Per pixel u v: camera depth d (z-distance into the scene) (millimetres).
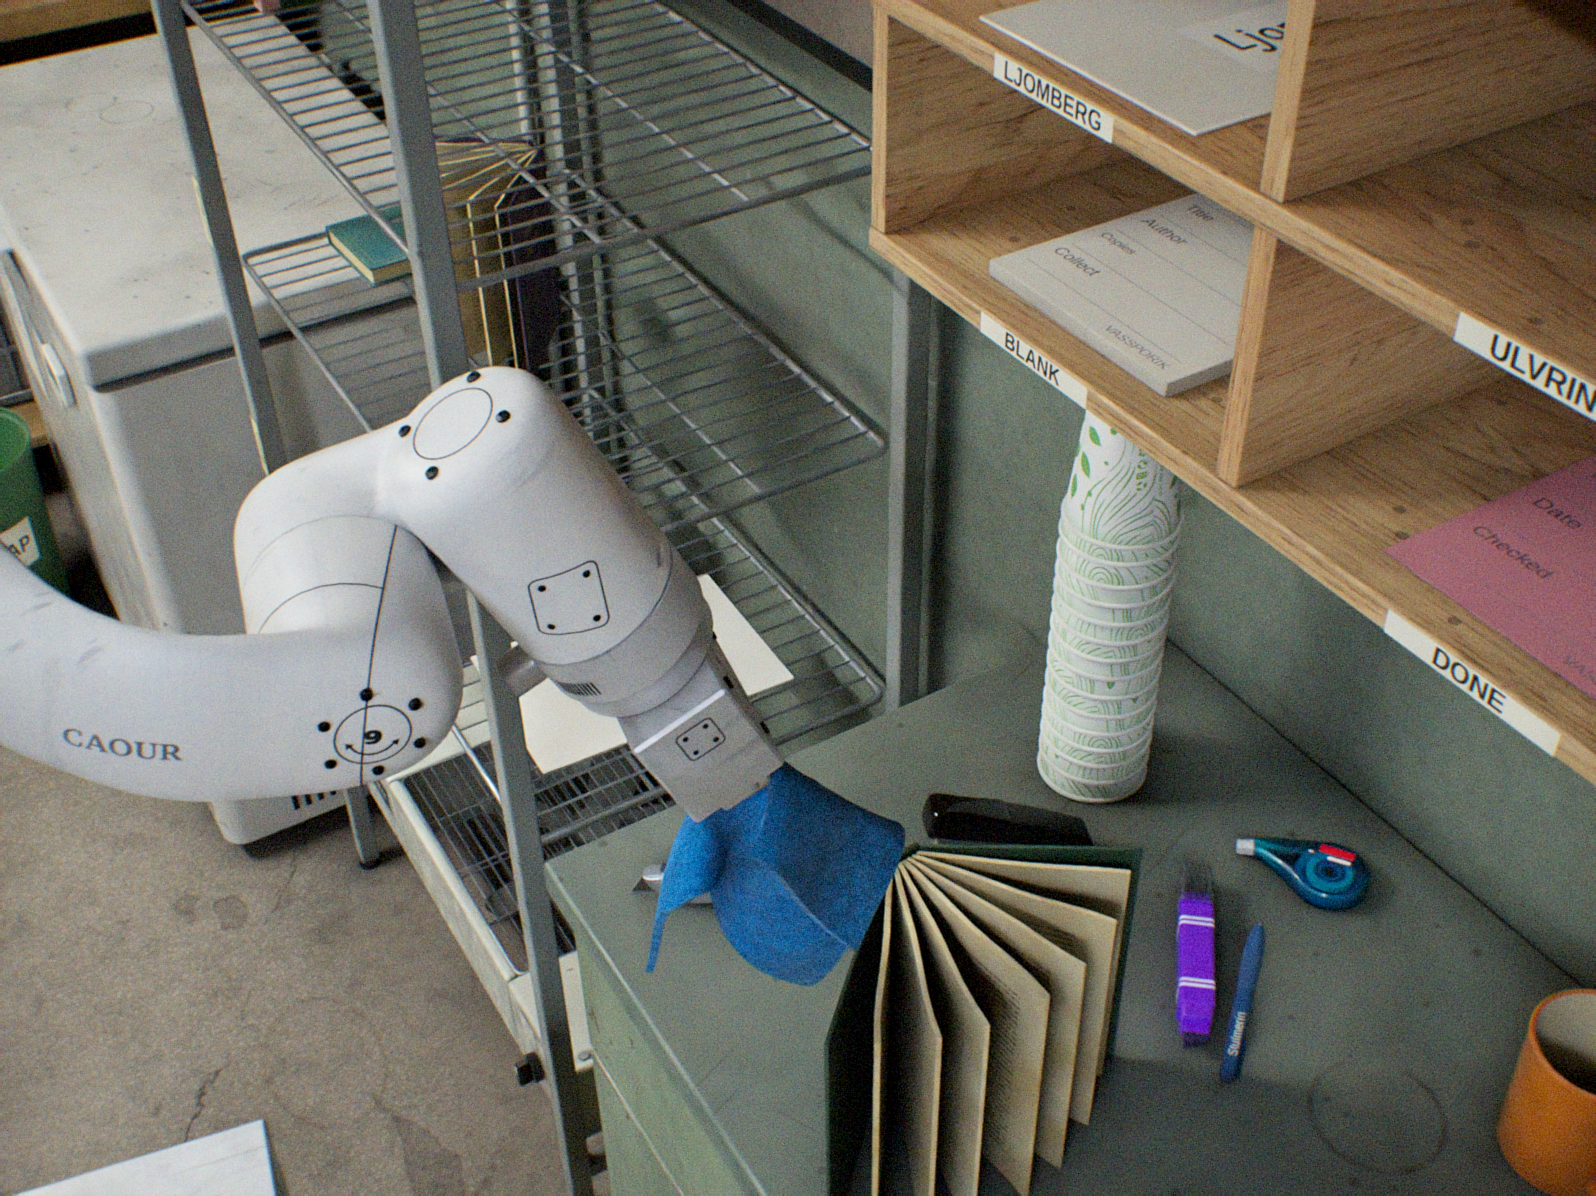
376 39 1170
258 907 2493
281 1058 2294
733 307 1937
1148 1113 1079
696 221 1392
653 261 2087
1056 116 1033
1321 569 778
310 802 2548
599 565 690
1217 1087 1093
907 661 1775
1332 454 835
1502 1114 1047
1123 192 1048
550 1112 2224
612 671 723
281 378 2169
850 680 1997
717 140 1835
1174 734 1337
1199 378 880
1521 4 739
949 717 1355
